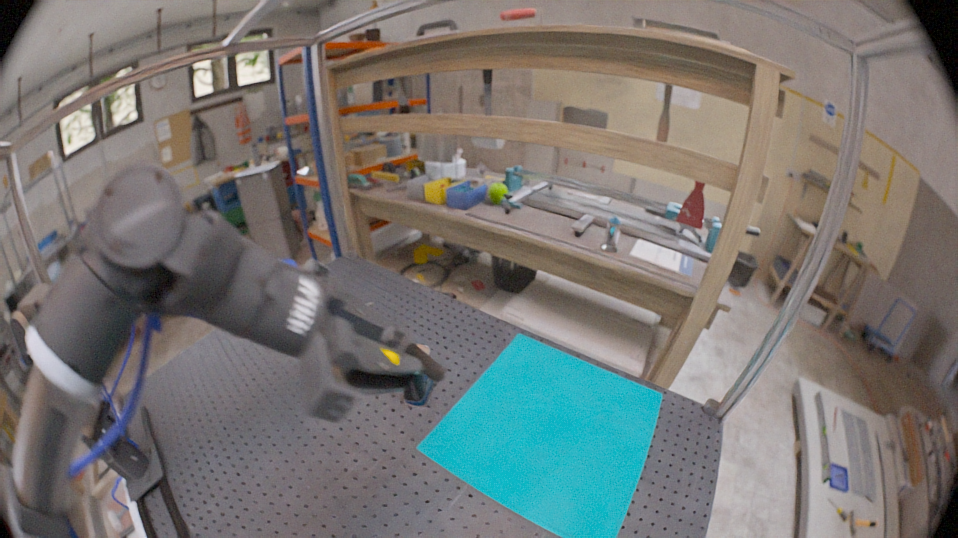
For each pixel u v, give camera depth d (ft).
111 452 0.856
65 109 0.575
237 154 12.934
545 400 2.002
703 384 4.601
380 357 0.683
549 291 4.658
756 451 3.296
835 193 0.766
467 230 3.985
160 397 1.740
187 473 1.304
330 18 12.364
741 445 3.465
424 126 3.392
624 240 3.296
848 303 5.113
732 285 7.026
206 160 11.246
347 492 1.451
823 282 5.836
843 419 2.703
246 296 0.477
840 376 3.936
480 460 1.658
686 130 7.084
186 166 10.744
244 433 1.663
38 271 0.716
